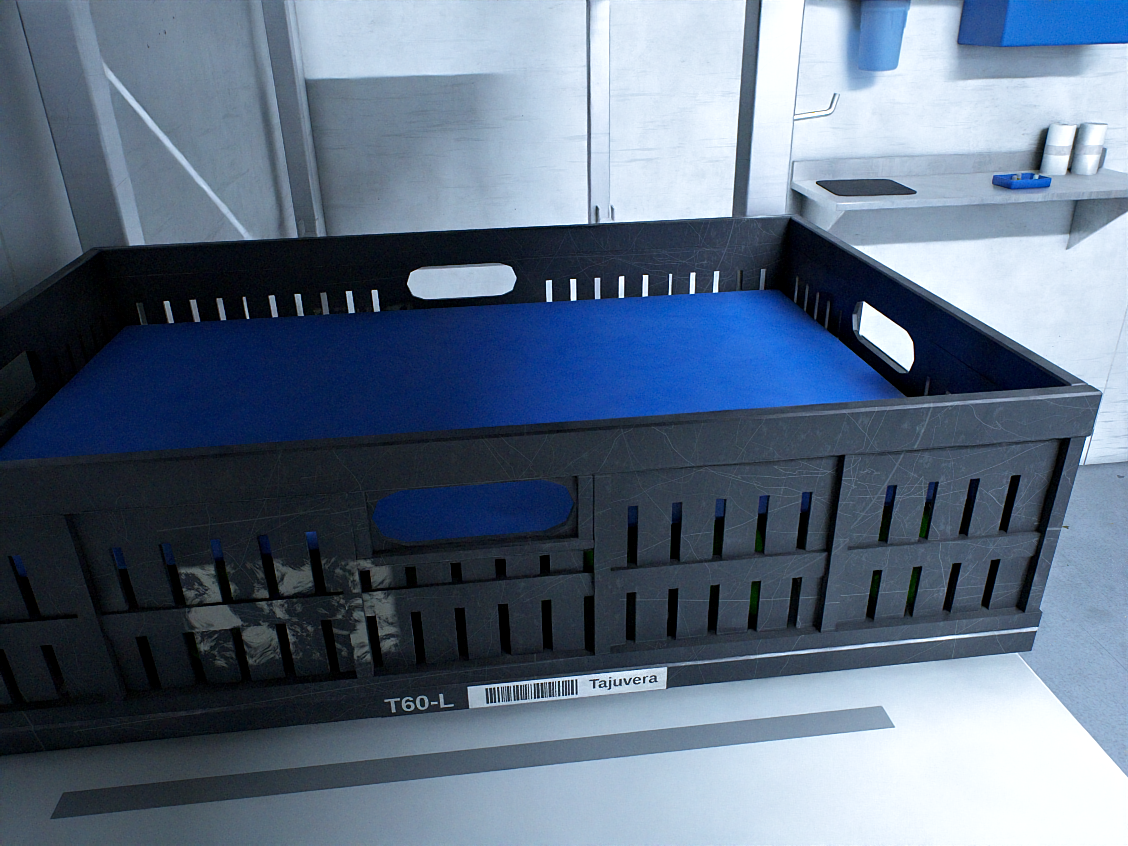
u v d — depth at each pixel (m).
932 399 0.402
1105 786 0.402
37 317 0.588
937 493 0.428
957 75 2.211
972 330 0.492
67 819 0.398
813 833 0.383
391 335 0.684
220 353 0.655
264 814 0.398
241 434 0.528
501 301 0.756
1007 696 0.455
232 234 1.304
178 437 0.526
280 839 0.386
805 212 2.286
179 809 0.402
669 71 2.124
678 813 0.394
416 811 0.398
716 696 0.460
